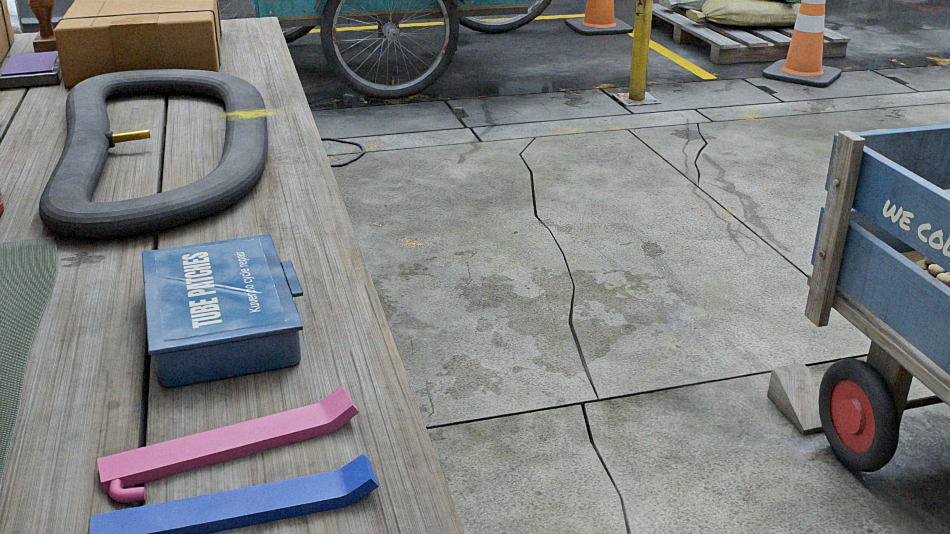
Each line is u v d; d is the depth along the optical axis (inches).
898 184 54.66
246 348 18.33
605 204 104.32
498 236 96.85
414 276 88.99
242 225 24.90
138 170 28.34
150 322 18.52
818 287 62.33
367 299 21.44
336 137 122.96
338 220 25.22
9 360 18.92
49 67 36.52
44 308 20.94
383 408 17.75
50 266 22.59
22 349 19.30
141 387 18.33
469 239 96.17
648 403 71.20
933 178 63.21
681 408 70.65
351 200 104.76
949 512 60.43
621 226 99.25
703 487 62.72
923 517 60.03
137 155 29.47
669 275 89.56
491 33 173.61
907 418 69.55
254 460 16.35
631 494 62.09
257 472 16.07
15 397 17.79
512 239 96.25
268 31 43.94
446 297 85.46
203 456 16.09
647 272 90.07
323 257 23.28
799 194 107.40
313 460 16.37
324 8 129.57
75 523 14.88
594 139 123.02
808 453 65.91
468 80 146.46
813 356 77.11
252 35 43.25
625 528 59.26
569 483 63.04
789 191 108.15
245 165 26.58
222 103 34.19
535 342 78.79
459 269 90.32
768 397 71.94
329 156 116.81
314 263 22.99
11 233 24.38
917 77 151.50
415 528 14.91
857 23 185.43
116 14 36.43
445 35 135.79
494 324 81.33
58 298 21.35
